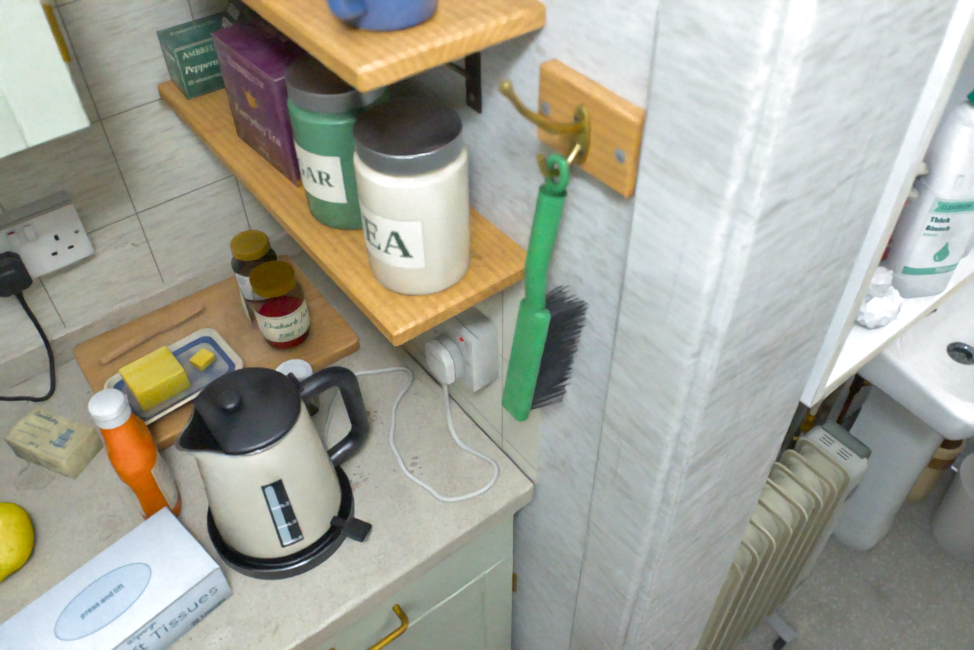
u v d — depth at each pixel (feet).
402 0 1.898
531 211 2.579
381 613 3.451
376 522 3.370
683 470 2.561
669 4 1.672
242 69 2.818
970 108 2.762
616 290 2.397
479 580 3.895
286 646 3.004
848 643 5.964
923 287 3.258
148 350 3.957
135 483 3.112
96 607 2.863
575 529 3.419
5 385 3.870
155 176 3.797
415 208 2.294
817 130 1.778
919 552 6.474
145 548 3.027
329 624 3.079
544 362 2.573
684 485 2.621
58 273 3.767
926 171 2.933
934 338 5.261
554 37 2.107
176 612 2.920
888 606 6.160
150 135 3.666
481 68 2.443
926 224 3.036
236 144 3.157
